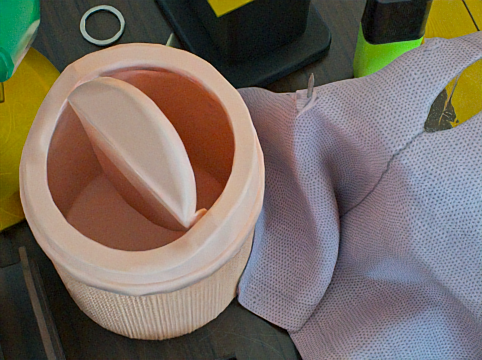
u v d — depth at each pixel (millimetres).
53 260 615
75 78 612
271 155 732
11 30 446
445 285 634
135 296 622
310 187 675
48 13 802
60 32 796
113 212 745
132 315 662
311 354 699
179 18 788
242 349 718
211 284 646
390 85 625
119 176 636
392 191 629
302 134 656
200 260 599
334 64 790
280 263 728
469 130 614
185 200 576
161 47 618
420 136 613
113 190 751
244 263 694
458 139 612
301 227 722
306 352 704
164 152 570
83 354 715
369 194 664
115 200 748
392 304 699
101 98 587
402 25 704
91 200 748
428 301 692
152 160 579
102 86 583
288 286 721
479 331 668
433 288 688
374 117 621
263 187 625
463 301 634
